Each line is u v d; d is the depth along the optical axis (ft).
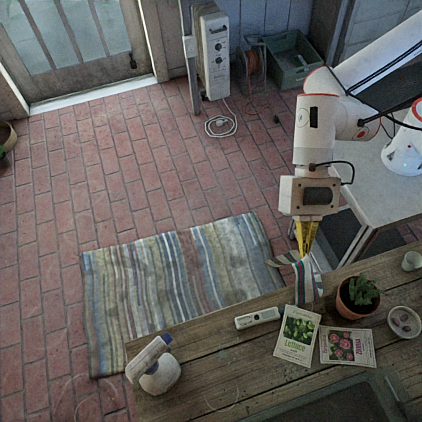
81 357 5.485
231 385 2.558
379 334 2.687
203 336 2.744
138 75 8.774
